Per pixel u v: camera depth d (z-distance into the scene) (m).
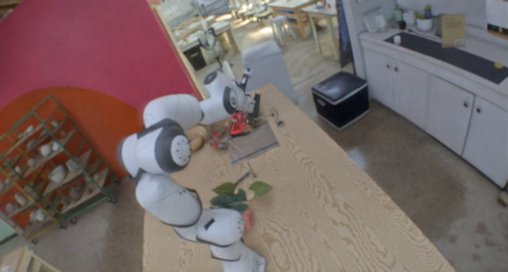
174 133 0.540
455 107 1.523
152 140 0.532
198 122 0.720
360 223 0.895
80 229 3.043
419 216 1.573
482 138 1.357
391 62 2.088
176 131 0.549
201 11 13.303
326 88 2.623
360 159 2.248
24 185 3.223
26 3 2.119
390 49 1.995
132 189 3.332
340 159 1.194
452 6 1.615
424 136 2.099
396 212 0.858
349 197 1.009
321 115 2.912
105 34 2.670
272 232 1.029
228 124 1.822
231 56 6.294
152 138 0.536
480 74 1.215
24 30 2.261
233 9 11.120
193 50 6.095
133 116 3.304
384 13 2.304
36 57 2.478
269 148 1.474
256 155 1.470
